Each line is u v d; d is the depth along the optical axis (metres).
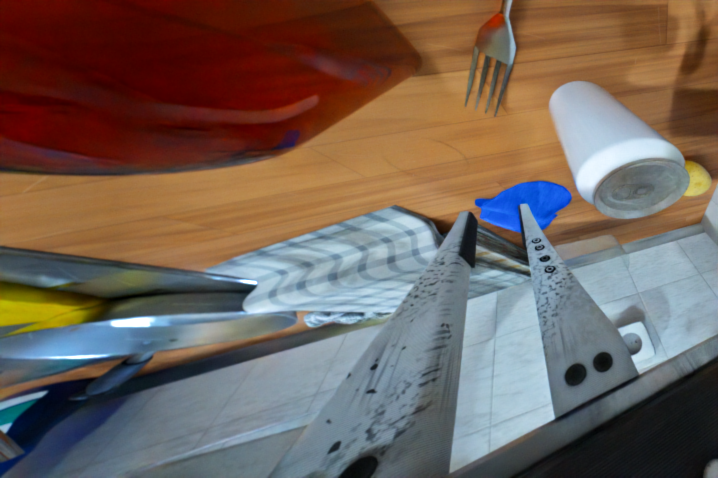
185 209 0.182
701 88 0.228
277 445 0.206
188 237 0.202
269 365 0.402
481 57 0.155
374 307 0.330
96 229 0.175
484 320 0.436
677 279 0.472
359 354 0.406
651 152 0.098
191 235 0.202
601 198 0.113
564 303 0.061
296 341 0.423
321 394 0.365
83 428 0.353
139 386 0.385
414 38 0.137
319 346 0.420
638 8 0.157
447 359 0.052
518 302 0.458
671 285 0.463
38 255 0.176
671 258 0.512
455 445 0.311
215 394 0.375
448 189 0.243
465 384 0.362
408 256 0.260
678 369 0.052
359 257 0.266
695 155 0.321
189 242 0.207
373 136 0.177
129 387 0.384
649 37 0.175
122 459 0.323
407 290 0.315
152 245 0.199
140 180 0.157
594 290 0.467
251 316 0.325
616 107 0.133
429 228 0.266
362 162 0.191
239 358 0.408
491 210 0.269
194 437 0.336
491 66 0.161
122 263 0.203
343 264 0.263
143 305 0.230
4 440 0.245
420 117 0.175
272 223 0.215
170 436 0.338
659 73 0.202
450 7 0.131
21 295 0.192
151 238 0.193
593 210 0.366
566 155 0.129
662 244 0.543
